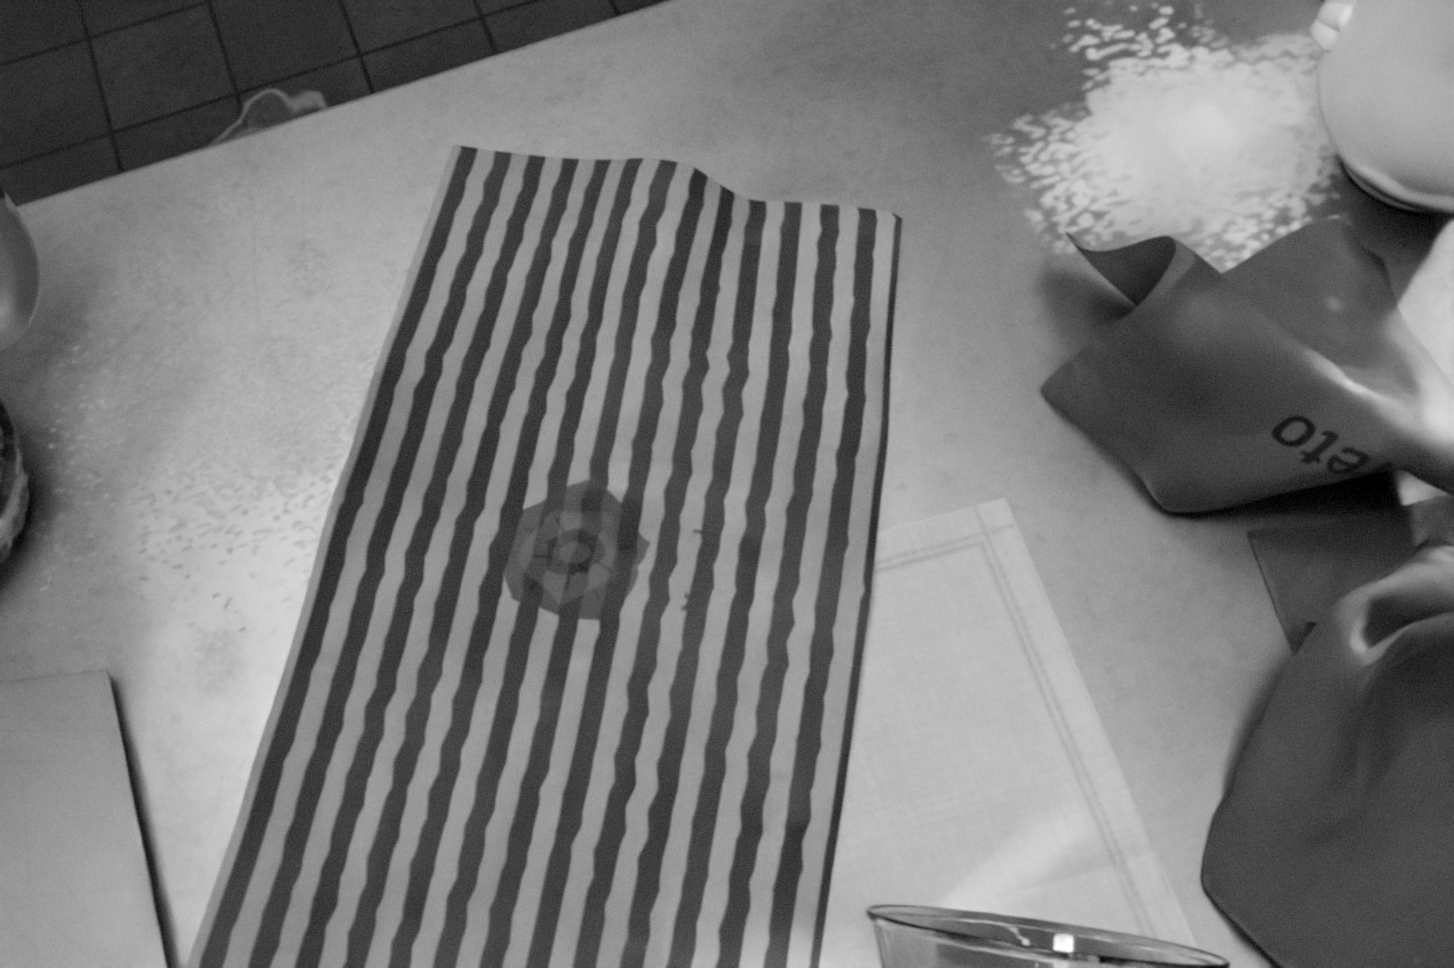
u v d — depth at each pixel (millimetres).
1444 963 364
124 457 460
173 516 450
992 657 412
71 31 1712
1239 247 464
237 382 469
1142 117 487
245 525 447
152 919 388
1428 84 402
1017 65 500
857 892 388
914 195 481
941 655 413
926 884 387
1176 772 397
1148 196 474
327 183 500
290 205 497
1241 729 400
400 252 486
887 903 386
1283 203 469
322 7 1700
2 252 426
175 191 503
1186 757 398
